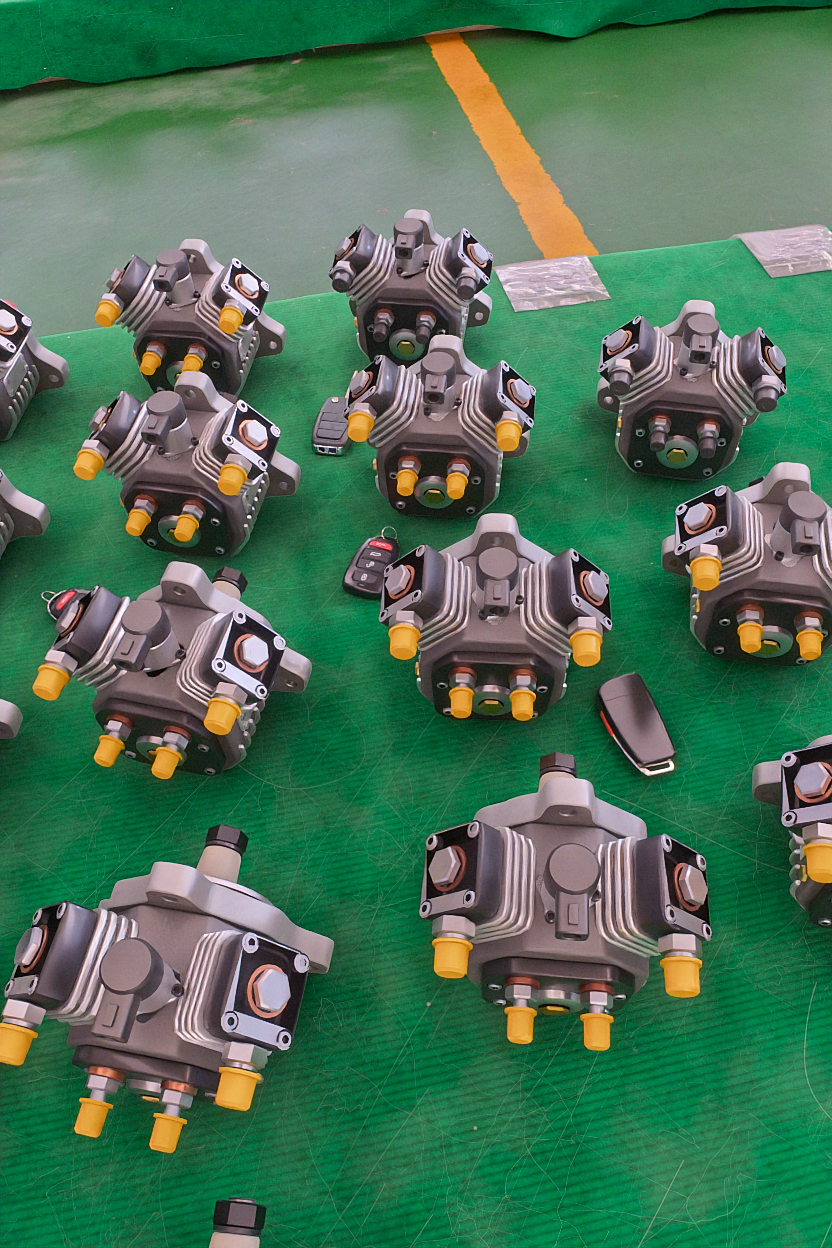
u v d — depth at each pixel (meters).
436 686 0.630
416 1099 0.527
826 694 0.687
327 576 0.774
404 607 0.595
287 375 0.942
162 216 1.441
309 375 0.940
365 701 0.696
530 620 0.597
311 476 0.849
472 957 0.503
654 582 0.758
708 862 0.610
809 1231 0.481
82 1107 0.455
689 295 1.007
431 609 0.593
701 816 0.630
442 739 0.674
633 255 1.059
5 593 0.772
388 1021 0.554
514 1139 0.513
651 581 0.759
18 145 1.616
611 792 0.644
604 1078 0.531
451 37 1.852
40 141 1.622
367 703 0.695
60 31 1.684
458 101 1.664
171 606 0.618
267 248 1.371
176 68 1.765
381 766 0.662
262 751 0.672
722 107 1.624
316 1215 0.493
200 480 0.707
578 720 0.680
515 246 1.354
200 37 1.737
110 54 1.727
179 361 0.855
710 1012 0.552
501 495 0.826
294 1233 0.488
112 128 1.643
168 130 1.629
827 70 1.714
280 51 1.781
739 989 0.559
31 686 0.712
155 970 0.431
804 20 1.870
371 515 0.816
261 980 0.445
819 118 1.590
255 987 0.444
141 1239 0.488
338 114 1.645
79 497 0.840
